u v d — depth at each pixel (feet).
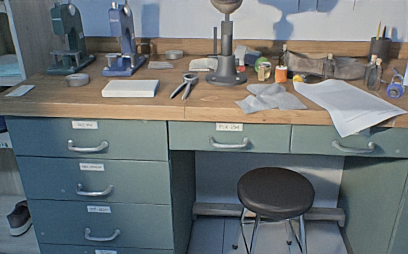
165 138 3.679
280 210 4.400
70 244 4.386
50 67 4.329
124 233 4.243
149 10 5.141
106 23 5.256
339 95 3.719
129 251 4.357
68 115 3.526
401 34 5.070
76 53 4.361
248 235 6.098
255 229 4.688
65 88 3.873
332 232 6.178
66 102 3.496
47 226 4.270
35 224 4.268
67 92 3.757
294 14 5.045
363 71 4.198
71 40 4.608
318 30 5.116
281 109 3.354
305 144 3.612
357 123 3.331
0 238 5.620
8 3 3.982
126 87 3.712
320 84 4.024
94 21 5.254
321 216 5.811
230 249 5.800
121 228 4.214
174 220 4.211
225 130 3.596
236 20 5.127
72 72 4.285
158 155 3.769
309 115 3.374
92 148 3.631
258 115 3.405
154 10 5.137
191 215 5.834
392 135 3.514
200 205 5.981
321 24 5.079
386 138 3.531
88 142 3.754
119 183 3.948
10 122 3.711
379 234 4.413
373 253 4.585
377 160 4.548
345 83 4.076
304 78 3.956
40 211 4.180
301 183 4.891
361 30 5.080
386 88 3.940
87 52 5.369
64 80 4.127
